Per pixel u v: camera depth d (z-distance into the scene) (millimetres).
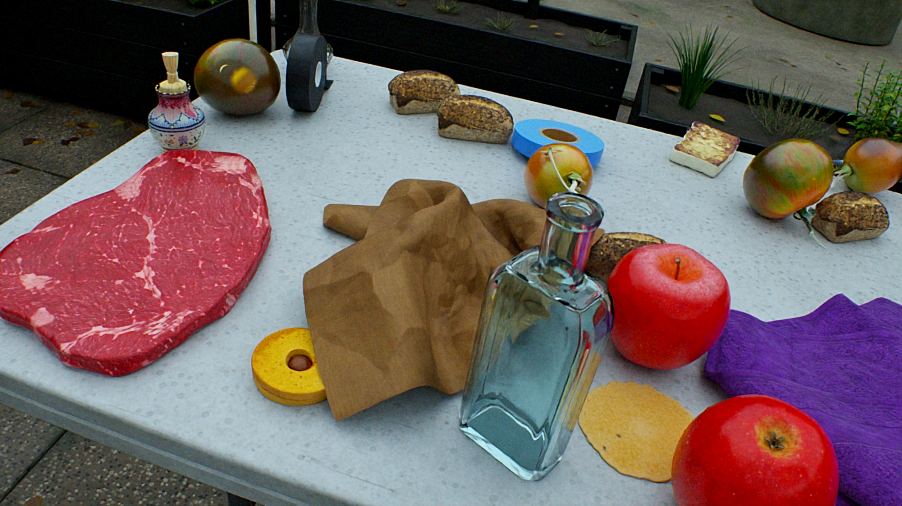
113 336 411
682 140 786
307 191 606
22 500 1074
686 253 454
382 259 440
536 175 596
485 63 2126
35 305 423
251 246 505
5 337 420
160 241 494
